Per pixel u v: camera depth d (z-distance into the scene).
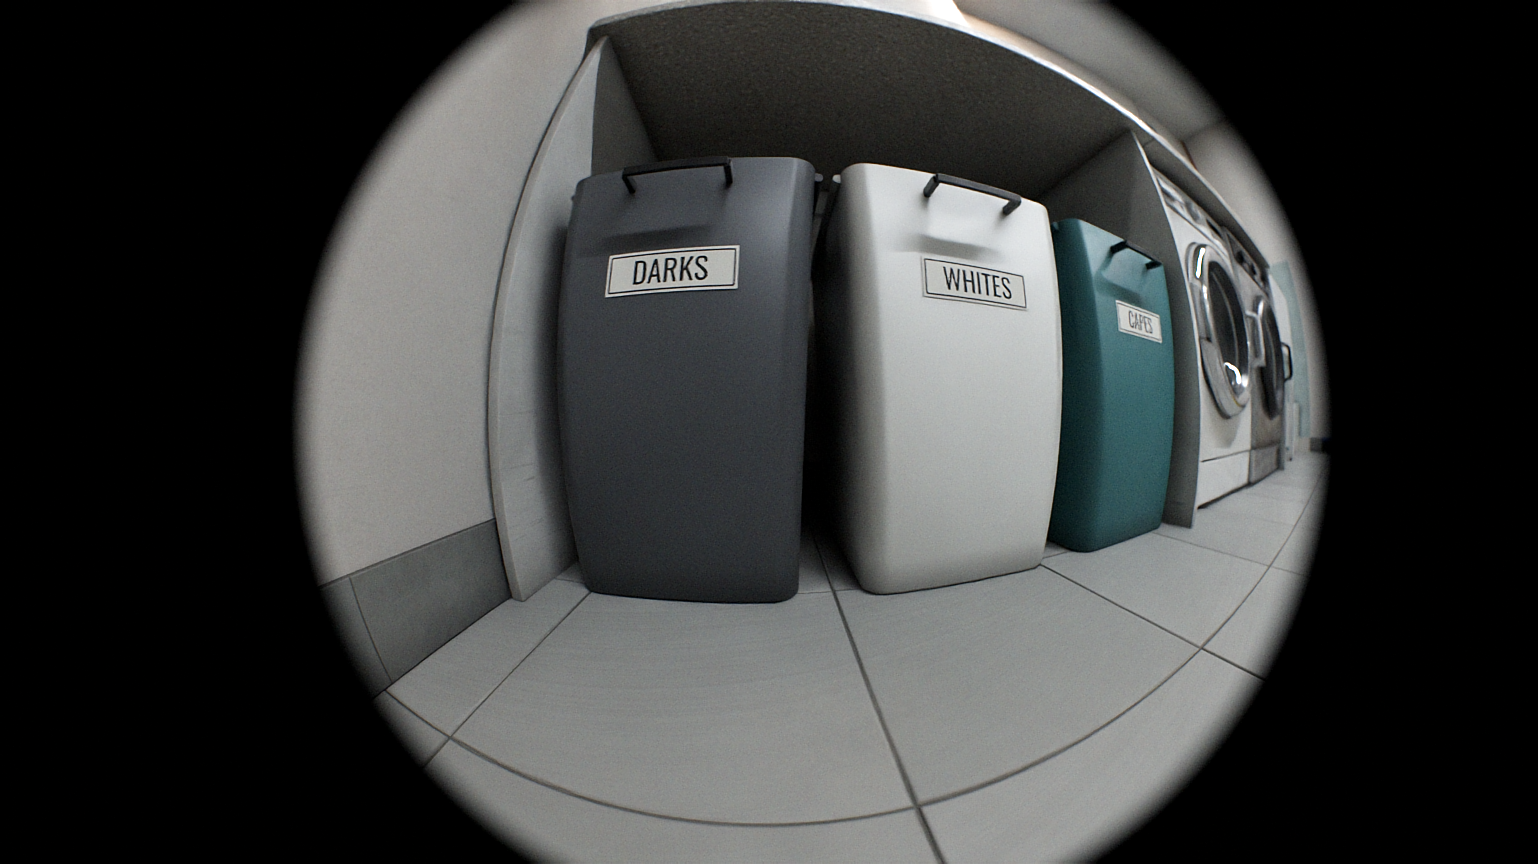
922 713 0.196
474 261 0.247
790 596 0.389
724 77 0.455
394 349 0.156
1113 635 0.226
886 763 0.152
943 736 0.169
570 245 0.330
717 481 0.365
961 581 0.403
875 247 0.367
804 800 0.126
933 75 0.437
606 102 0.376
